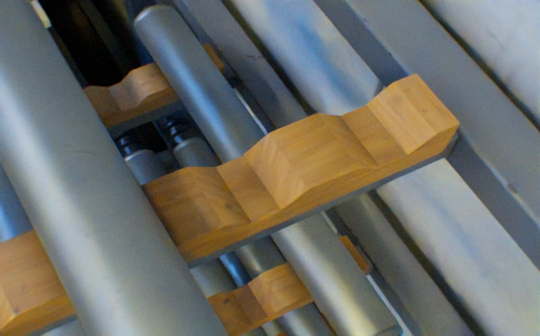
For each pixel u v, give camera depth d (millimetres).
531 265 536
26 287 328
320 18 658
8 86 337
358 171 363
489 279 616
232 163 374
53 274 331
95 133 335
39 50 353
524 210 389
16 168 325
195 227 342
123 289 290
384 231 717
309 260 630
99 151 327
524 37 406
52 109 332
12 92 335
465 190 571
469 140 407
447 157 439
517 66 426
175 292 294
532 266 535
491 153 403
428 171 616
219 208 350
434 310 679
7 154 329
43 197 313
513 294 589
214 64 743
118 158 334
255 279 663
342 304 611
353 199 734
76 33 1958
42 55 352
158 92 754
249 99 810
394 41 440
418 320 674
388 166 379
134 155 1032
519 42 413
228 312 641
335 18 483
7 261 334
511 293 591
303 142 365
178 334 282
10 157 328
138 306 286
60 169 316
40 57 350
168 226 342
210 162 1029
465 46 465
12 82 337
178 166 1599
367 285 623
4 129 331
